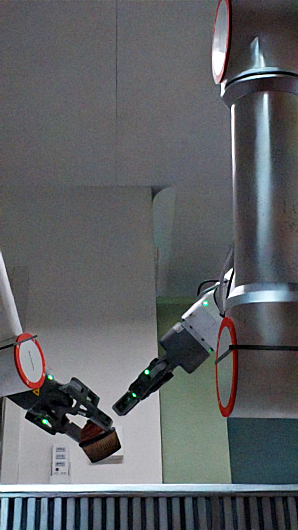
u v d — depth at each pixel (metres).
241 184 1.083
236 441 3.889
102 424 1.417
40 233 2.915
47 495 0.856
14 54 2.513
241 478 3.800
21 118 2.736
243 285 1.048
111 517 0.849
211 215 3.184
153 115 2.737
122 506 0.855
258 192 1.063
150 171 2.966
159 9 2.388
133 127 2.781
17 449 2.503
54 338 2.709
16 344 1.219
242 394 0.995
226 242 3.330
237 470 3.818
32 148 2.855
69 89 2.635
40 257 2.865
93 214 2.962
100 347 2.696
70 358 2.674
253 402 1.001
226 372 1.034
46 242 2.897
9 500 0.854
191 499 0.863
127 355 2.684
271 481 3.796
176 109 2.717
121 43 2.487
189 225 3.233
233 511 0.862
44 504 0.852
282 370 0.993
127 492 0.908
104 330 2.728
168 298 2.876
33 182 3.002
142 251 2.887
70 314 2.755
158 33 2.459
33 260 2.858
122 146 2.857
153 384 1.397
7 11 2.383
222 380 1.056
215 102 2.695
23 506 0.853
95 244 2.897
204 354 1.425
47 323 2.736
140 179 3.001
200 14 2.406
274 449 3.874
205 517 0.854
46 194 3.001
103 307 2.771
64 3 2.364
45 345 2.695
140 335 2.722
